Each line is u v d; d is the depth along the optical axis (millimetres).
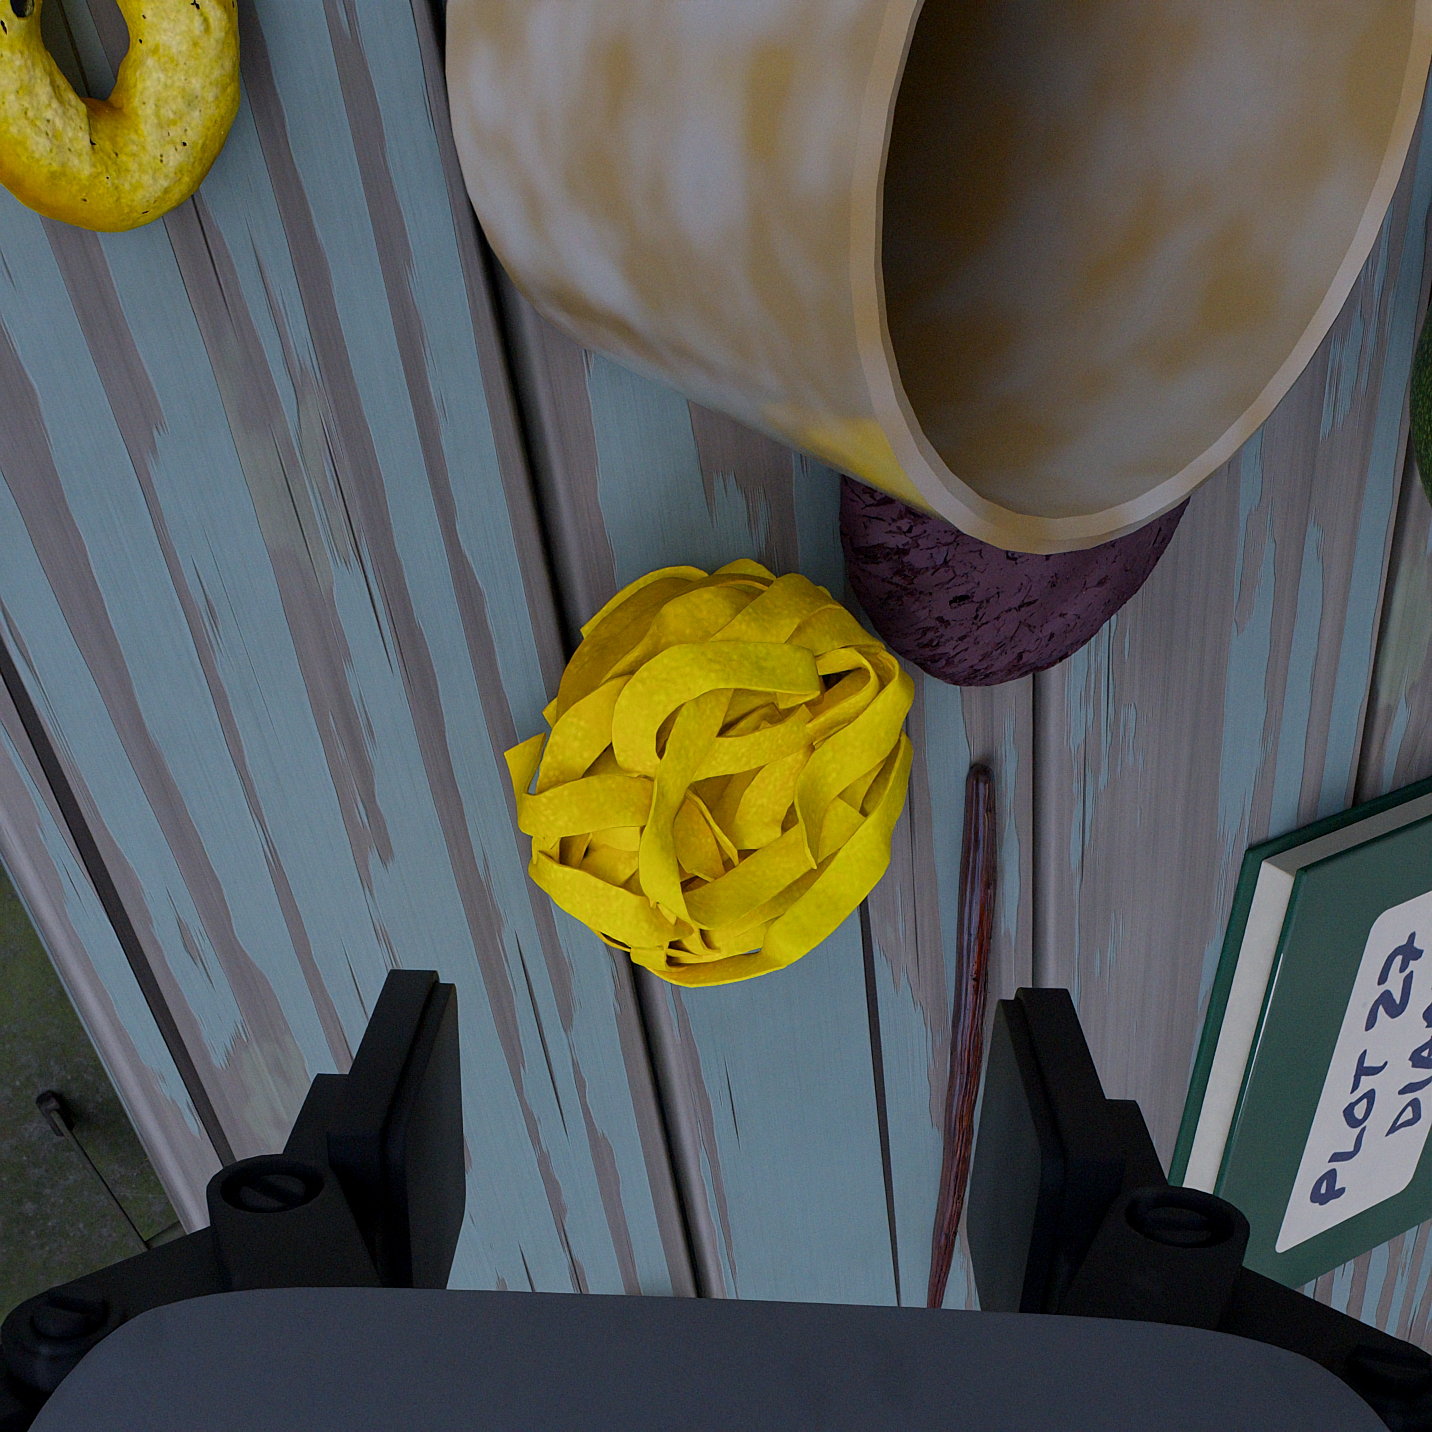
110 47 214
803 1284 430
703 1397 122
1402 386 360
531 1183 362
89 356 232
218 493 250
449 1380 124
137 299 231
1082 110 237
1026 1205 172
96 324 230
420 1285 182
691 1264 407
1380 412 361
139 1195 1181
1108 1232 156
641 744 278
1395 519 388
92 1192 1160
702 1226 400
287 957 300
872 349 185
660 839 282
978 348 245
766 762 292
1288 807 421
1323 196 213
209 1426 121
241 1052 307
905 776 297
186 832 278
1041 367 238
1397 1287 609
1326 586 383
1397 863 425
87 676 256
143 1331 133
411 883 305
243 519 254
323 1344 130
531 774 287
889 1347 129
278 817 284
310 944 301
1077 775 377
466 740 294
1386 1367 146
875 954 376
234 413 245
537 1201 366
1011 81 245
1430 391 319
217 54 209
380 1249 169
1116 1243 155
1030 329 242
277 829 285
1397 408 363
